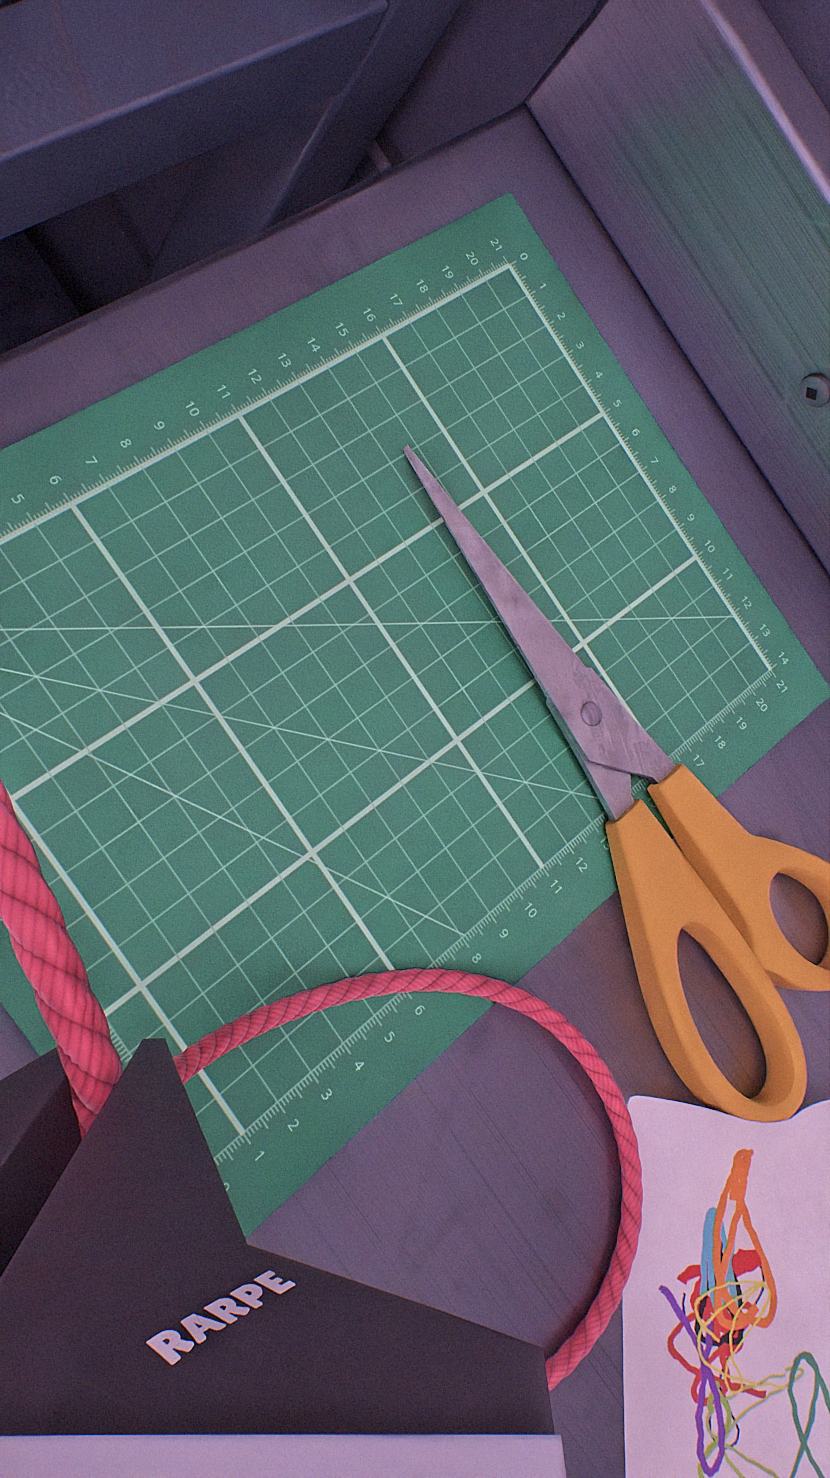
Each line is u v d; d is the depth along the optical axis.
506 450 0.341
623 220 0.367
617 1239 0.304
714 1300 0.314
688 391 0.376
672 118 0.336
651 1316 0.306
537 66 0.398
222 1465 0.069
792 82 0.317
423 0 0.370
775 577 0.375
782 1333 0.321
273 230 0.329
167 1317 0.082
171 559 0.295
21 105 0.307
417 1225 0.288
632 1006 0.324
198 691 0.290
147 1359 0.078
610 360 0.363
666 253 0.361
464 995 0.302
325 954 0.290
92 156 0.329
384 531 0.320
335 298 0.329
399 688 0.312
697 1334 0.310
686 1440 0.303
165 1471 0.068
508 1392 0.076
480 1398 0.075
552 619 0.336
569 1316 0.299
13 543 0.280
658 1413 0.302
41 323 0.699
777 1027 0.327
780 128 0.315
